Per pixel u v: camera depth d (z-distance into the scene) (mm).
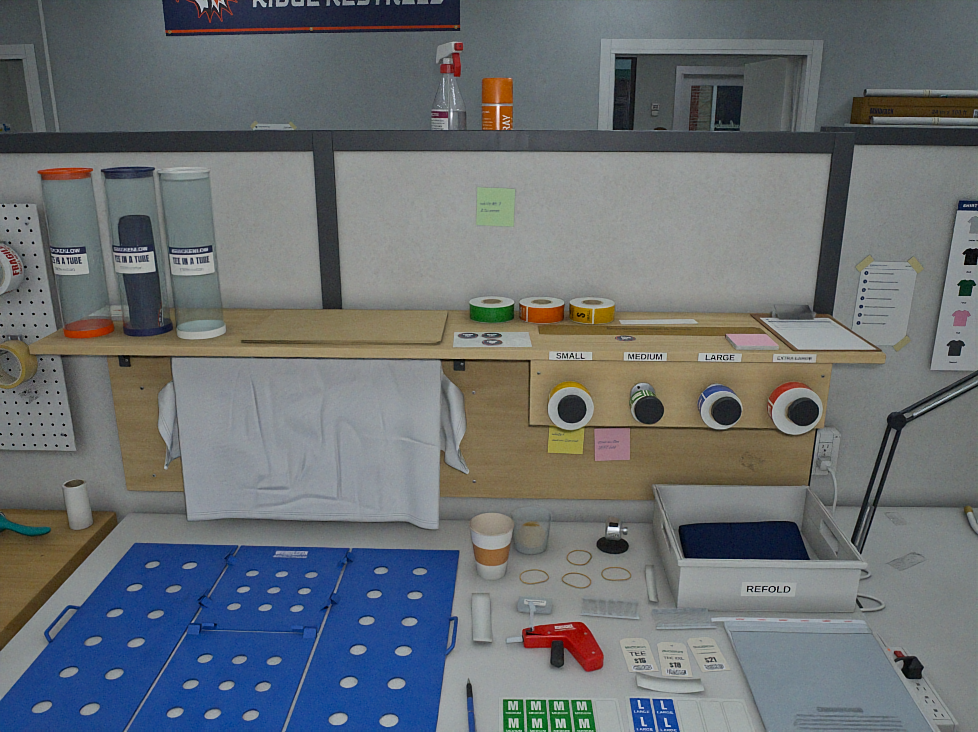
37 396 1773
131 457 1818
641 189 1620
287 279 1703
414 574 1623
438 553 1698
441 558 1680
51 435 1800
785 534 1650
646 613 1505
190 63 4128
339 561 1661
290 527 1808
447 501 1848
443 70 1678
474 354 1433
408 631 1448
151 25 4078
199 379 1660
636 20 3990
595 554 1701
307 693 1294
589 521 1851
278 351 1445
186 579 1602
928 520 2113
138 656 1377
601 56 4036
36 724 1221
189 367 1652
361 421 1676
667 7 3966
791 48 3990
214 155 1630
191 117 4211
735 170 1602
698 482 1785
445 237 1664
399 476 1718
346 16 4031
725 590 1495
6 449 1816
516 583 1600
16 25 4099
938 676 1535
